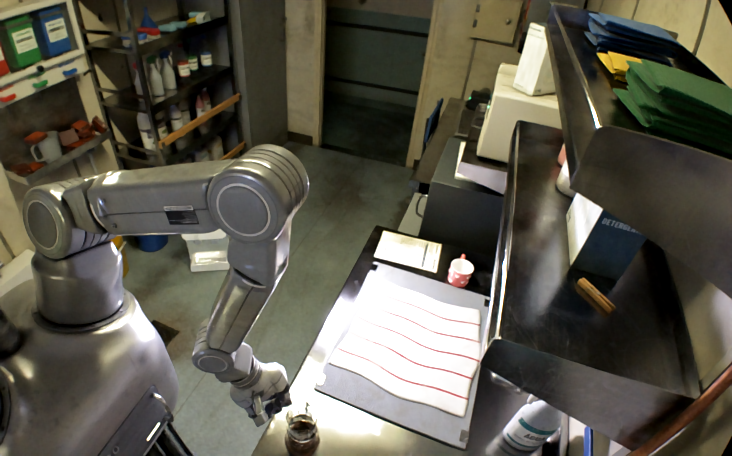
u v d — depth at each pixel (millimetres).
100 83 2374
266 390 696
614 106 474
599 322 578
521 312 595
